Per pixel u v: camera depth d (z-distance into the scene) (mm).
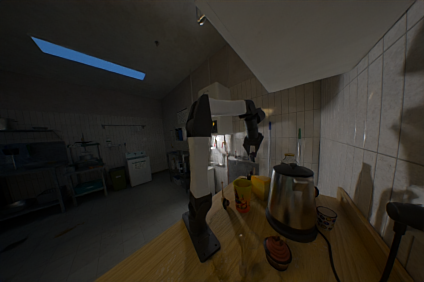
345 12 159
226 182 1697
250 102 406
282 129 1050
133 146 2754
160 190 2169
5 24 817
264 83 438
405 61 162
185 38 1248
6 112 1356
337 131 481
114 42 1184
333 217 270
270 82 424
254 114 409
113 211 1523
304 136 926
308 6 152
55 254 886
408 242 150
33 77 1526
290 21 177
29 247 941
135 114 2772
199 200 296
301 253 237
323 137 741
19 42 993
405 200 141
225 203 404
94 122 2148
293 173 286
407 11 152
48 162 1629
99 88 2186
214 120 1243
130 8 870
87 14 863
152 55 1470
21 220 1311
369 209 248
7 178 1369
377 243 193
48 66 1387
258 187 487
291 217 274
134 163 2341
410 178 156
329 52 254
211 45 1388
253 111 404
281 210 294
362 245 233
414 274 137
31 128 1535
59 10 798
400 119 175
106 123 2308
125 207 1619
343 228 285
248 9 157
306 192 262
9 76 1359
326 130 666
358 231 258
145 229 1196
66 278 715
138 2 834
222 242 285
